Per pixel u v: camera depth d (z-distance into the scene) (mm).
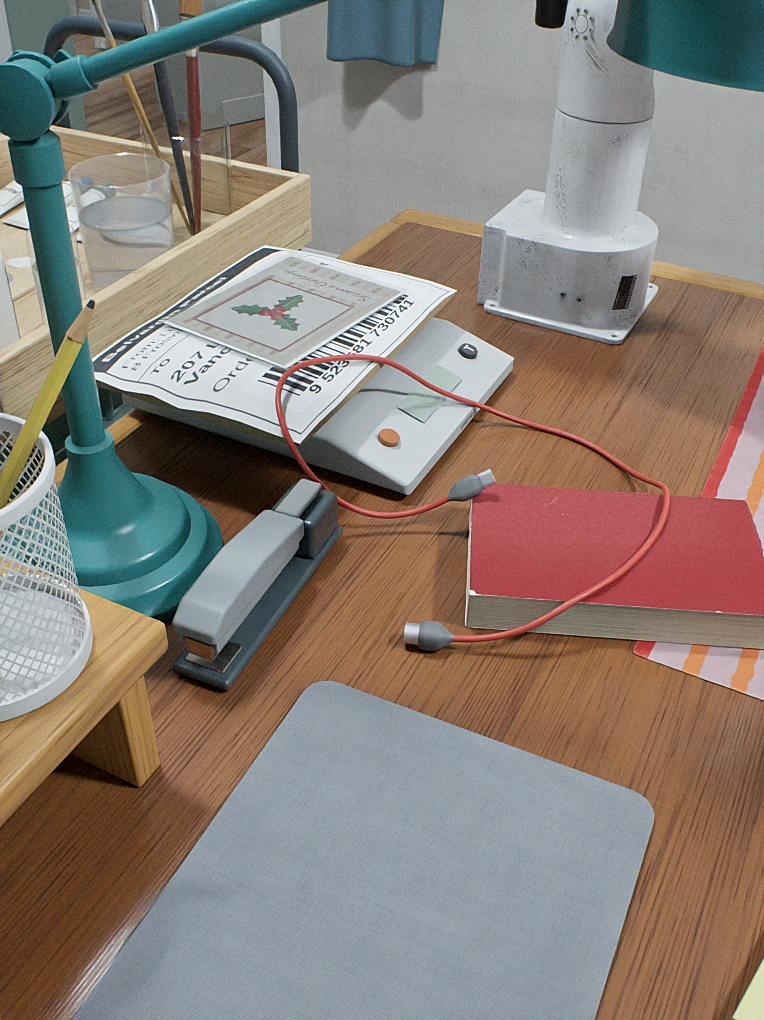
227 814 470
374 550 631
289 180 937
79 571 559
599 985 407
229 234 856
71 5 4856
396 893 439
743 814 480
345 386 659
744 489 689
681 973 416
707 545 598
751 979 414
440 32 2110
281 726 512
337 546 633
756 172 1974
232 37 913
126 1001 398
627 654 563
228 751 504
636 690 542
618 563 584
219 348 682
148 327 715
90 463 555
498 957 416
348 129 2338
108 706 420
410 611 587
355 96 2283
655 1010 403
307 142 2408
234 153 3444
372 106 2278
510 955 417
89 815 472
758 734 519
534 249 840
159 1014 394
